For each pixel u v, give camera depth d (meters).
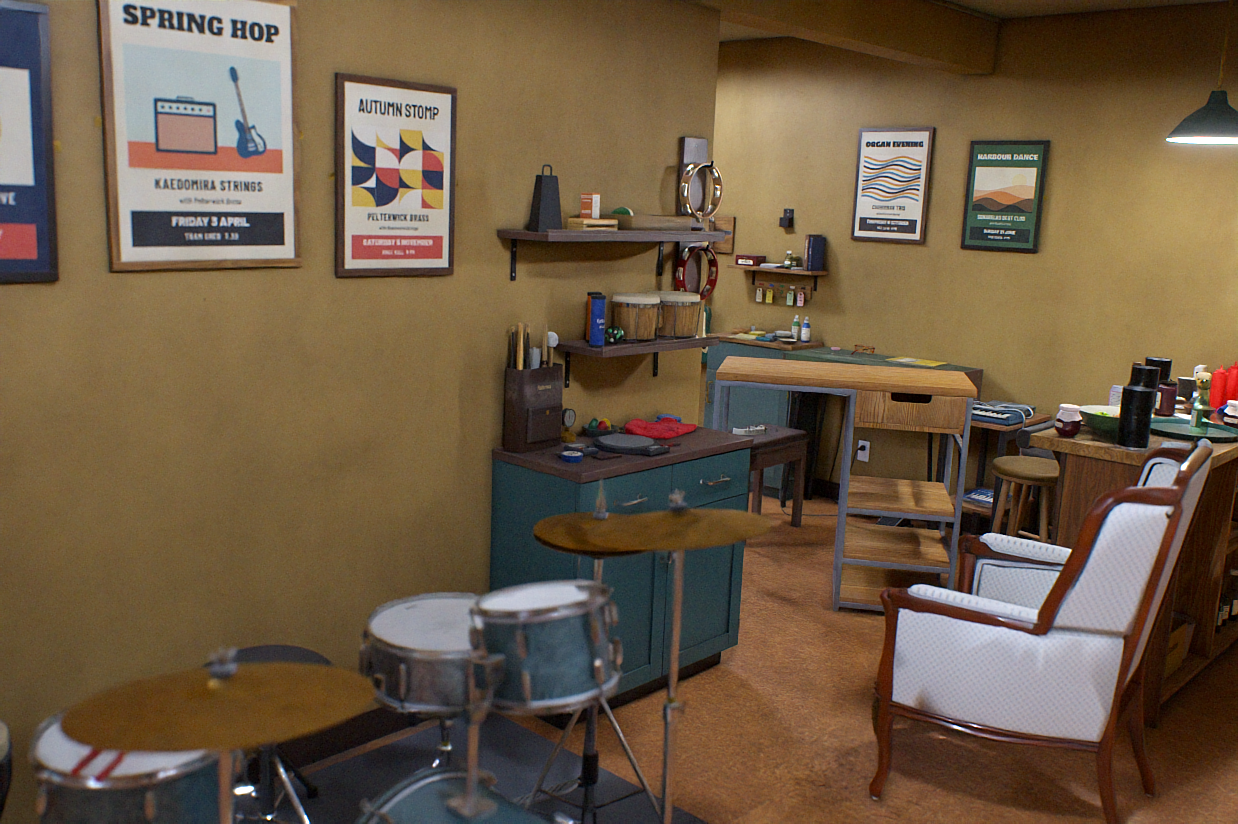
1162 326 5.191
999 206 5.649
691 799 3.194
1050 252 5.513
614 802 2.912
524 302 3.634
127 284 2.699
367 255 3.156
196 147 2.752
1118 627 2.855
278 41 2.862
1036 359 5.620
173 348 2.808
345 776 3.230
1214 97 3.972
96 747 1.525
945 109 5.809
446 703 2.535
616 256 3.910
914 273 6.031
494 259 3.514
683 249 4.132
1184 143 5.043
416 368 3.362
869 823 3.107
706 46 4.076
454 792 2.267
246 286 2.923
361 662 2.609
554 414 3.642
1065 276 5.475
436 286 3.368
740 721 3.688
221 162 2.804
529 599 2.311
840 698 3.891
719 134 6.828
